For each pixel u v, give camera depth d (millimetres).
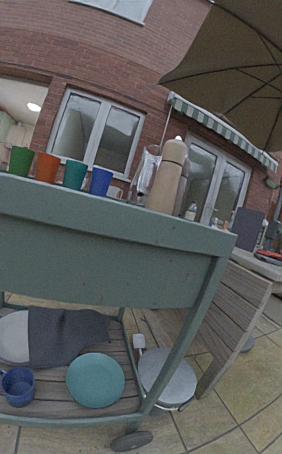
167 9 1592
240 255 587
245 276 497
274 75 1027
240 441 344
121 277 222
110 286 220
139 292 236
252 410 483
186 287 262
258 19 563
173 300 260
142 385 438
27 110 3047
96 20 1410
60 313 593
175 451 323
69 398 322
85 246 199
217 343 514
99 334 517
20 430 274
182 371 512
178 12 1644
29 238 176
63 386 351
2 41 1146
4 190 146
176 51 1802
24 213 157
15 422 204
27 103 2693
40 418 231
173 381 462
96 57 1558
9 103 2729
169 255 238
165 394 411
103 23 1447
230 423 431
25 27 1180
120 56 1632
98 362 456
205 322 603
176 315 1235
